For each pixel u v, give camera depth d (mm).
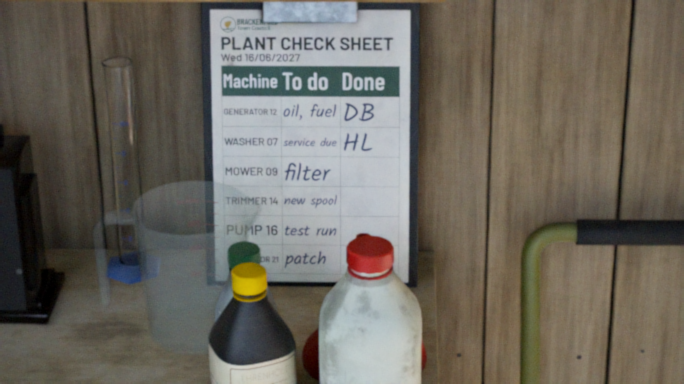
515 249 1952
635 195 1914
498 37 1834
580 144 1889
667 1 1809
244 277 1483
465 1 1816
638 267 1956
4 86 1878
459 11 1822
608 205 1922
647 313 1983
